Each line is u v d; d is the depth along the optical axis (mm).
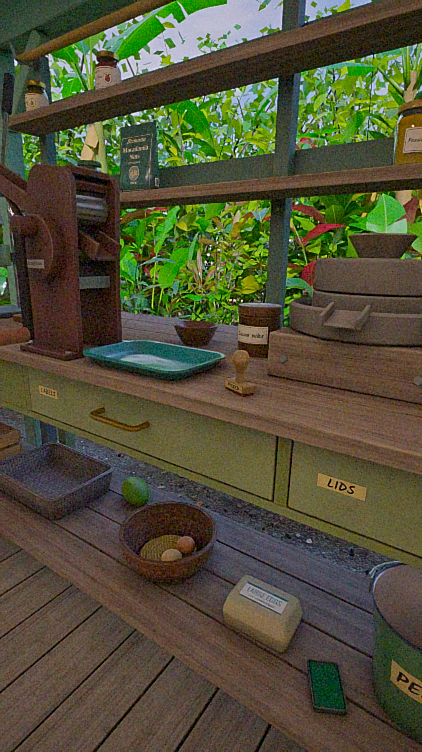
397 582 818
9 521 1249
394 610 829
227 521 1274
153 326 1158
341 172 797
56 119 1264
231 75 935
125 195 1122
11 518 1264
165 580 992
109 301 836
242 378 588
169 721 958
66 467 1556
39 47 1292
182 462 653
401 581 820
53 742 911
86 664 1087
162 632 891
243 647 861
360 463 484
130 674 1064
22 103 1636
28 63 1358
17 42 1577
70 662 1091
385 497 476
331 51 818
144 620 919
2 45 1602
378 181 765
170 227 4745
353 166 933
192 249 3659
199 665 821
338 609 960
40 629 1186
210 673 806
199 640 874
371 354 582
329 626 915
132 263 5078
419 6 674
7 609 1250
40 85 1299
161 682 1045
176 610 947
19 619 1217
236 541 1184
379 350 575
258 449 563
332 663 819
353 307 603
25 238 744
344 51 817
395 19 706
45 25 1456
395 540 480
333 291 625
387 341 563
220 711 982
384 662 713
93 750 900
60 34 1719
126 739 920
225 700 1006
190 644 864
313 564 1101
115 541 1172
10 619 1216
